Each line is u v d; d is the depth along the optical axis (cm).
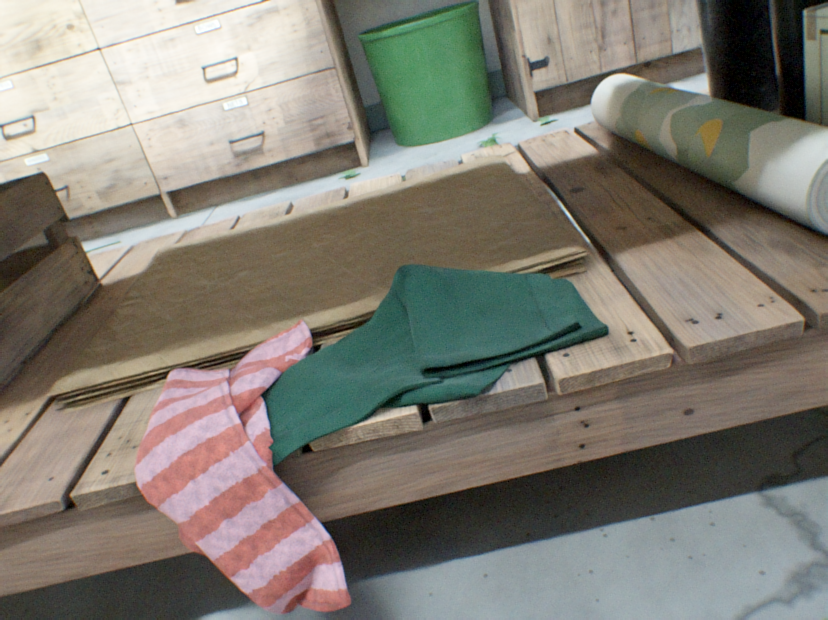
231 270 99.7
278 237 108.3
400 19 269.3
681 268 69.8
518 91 256.7
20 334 92.7
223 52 225.6
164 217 253.8
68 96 229.4
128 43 223.4
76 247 111.8
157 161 239.4
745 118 78.2
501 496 80.2
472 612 67.1
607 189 95.8
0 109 230.4
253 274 94.7
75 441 70.4
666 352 57.9
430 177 115.8
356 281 83.6
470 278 71.2
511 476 63.9
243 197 251.8
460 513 79.5
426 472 63.3
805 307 59.1
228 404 62.1
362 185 132.3
